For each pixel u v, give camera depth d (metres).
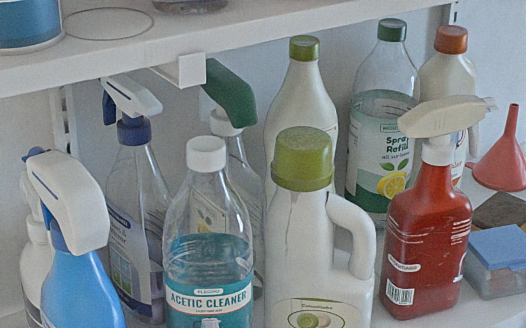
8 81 0.503
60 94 0.841
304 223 0.786
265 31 0.588
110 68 0.535
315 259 0.802
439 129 0.828
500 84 1.228
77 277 0.658
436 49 1.030
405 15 1.068
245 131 1.008
